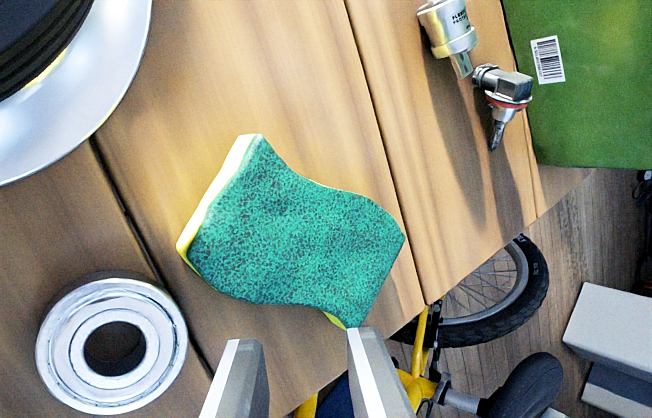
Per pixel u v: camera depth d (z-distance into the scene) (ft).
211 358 0.652
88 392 0.505
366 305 0.700
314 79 0.681
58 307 0.473
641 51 0.725
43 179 0.492
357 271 0.681
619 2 0.711
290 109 0.665
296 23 0.649
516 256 3.075
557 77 0.906
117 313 0.512
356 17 0.709
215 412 0.240
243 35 0.605
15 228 0.481
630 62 0.755
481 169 0.953
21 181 0.478
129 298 0.520
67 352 0.485
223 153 0.615
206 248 0.533
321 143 0.706
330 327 0.774
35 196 0.489
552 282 5.970
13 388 0.499
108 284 0.502
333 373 0.795
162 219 0.581
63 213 0.510
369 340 0.317
